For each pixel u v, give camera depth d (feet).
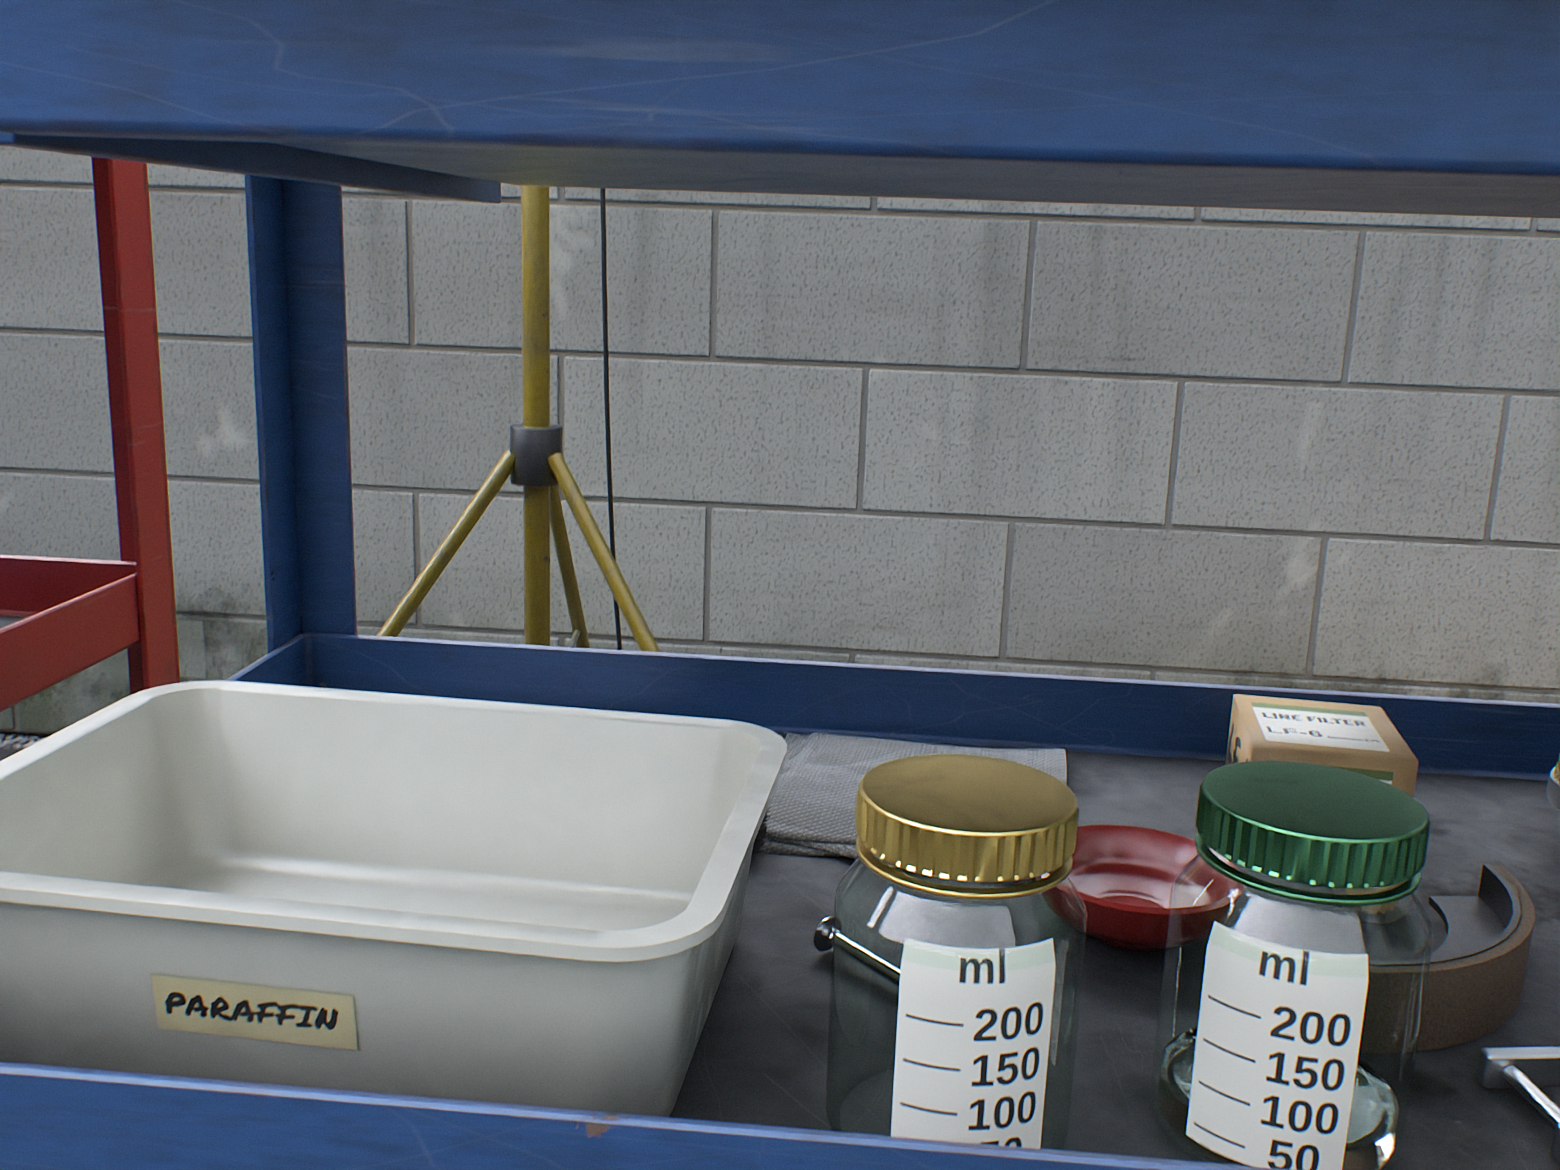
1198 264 5.840
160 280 6.237
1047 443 6.056
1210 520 6.068
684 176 1.752
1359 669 6.154
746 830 1.474
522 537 6.353
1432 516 5.983
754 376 6.102
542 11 0.963
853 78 0.955
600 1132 1.173
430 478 6.330
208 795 1.883
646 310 6.080
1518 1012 1.651
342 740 1.857
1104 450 6.041
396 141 0.997
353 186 1.734
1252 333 5.882
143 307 2.898
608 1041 1.278
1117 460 6.046
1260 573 6.099
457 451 6.291
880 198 5.892
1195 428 5.988
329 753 1.861
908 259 5.937
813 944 1.754
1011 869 1.235
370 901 1.802
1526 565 5.993
